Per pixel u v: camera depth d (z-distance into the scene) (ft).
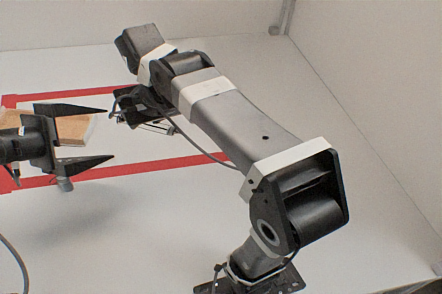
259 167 1.137
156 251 2.503
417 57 2.554
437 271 2.489
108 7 3.730
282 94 3.674
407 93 2.716
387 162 3.103
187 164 3.016
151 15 3.910
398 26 2.665
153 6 3.829
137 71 1.822
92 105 3.412
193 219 2.682
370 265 2.525
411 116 2.725
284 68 3.963
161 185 2.864
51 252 2.456
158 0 3.786
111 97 3.499
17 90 3.489
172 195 2.809
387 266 2.528
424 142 2.654
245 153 1.242
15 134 1.850
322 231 1.287
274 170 1.137
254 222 1.375
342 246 2.608
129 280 2.363
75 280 2.343
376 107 3.093
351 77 3.347
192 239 2.577
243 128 1.316
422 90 2.572
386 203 2.874
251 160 1.224
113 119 3.308
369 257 2.564
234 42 4.238
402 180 2.968
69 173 2.036
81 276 2.362
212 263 2.470
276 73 3.896
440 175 2.574
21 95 3.445
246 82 3.767
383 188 2.969
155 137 3.193
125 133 3.204
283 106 3.556
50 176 2.859
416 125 2.695
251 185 1.230
